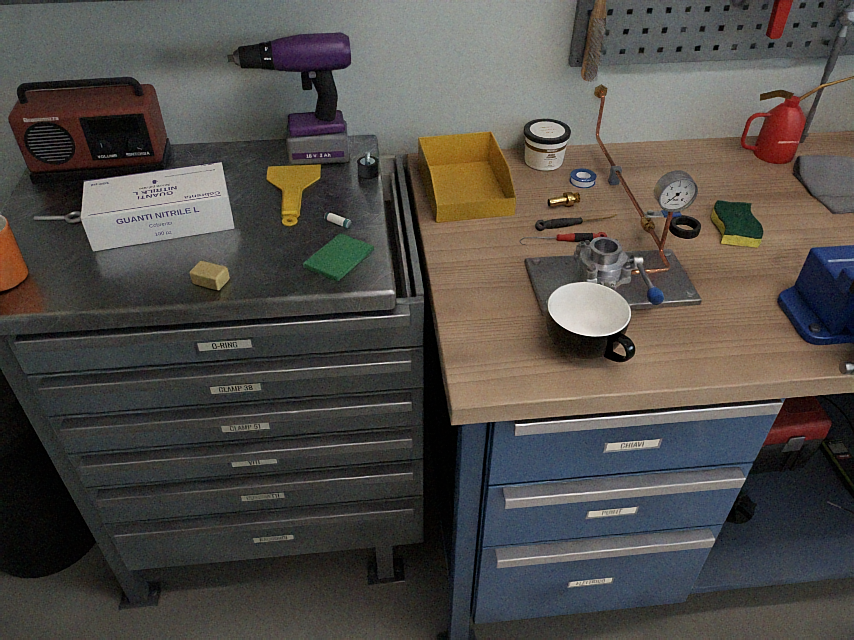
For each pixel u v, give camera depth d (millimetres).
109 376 1205
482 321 1155
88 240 1227
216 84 1406
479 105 1494
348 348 1234
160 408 1286
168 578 1796
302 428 1358
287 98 1440
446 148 1479
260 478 1432
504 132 1541
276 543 1603
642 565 1434
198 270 1126
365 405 1298
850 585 1788
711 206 1400
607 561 1408
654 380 1061
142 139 1332
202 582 1789
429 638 1688
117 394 1248
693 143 1582
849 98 1575
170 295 1122
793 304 1163
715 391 1059
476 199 1408
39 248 1210
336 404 1299
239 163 1416
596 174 1486
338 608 1741
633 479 1219
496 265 1261
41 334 1128
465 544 1349
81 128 1301
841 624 1715
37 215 1282
